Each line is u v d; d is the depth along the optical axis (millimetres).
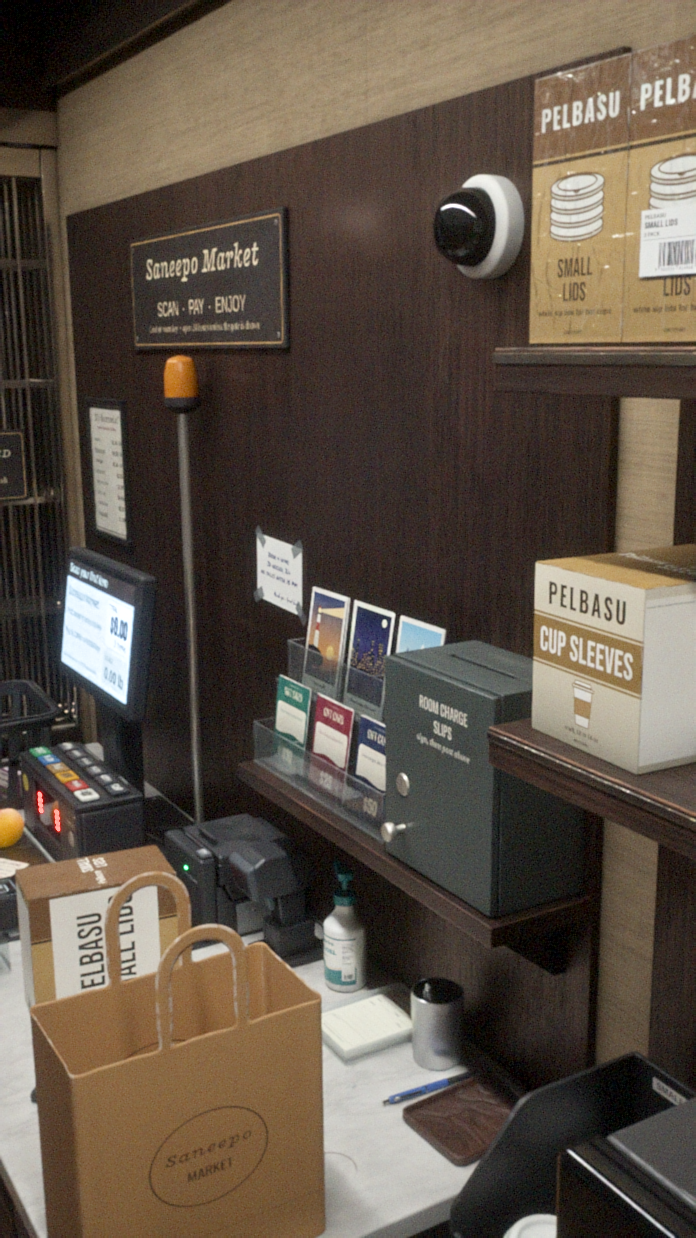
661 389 855
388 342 1571
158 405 2268
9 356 2778
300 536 1845
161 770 2495
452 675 1328
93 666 2185
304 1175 1237
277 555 1916
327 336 1703
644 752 956
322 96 1663
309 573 1835
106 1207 1124
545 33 1268
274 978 1303
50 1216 1226
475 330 1410
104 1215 1124
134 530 2459
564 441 1300
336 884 1883
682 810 888
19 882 1647
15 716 2638
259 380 1899
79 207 2546
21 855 2218
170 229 2123
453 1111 1458
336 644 1725
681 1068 1251
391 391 1579
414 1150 1394
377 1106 1476
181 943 1112
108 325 2444
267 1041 1182
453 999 1581
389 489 1612
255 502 1964
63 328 2709
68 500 2787
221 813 2247
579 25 1224
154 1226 1155
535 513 1357
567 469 1301
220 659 2164
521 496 1374
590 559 1051
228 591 2098
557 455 1312
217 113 1943
